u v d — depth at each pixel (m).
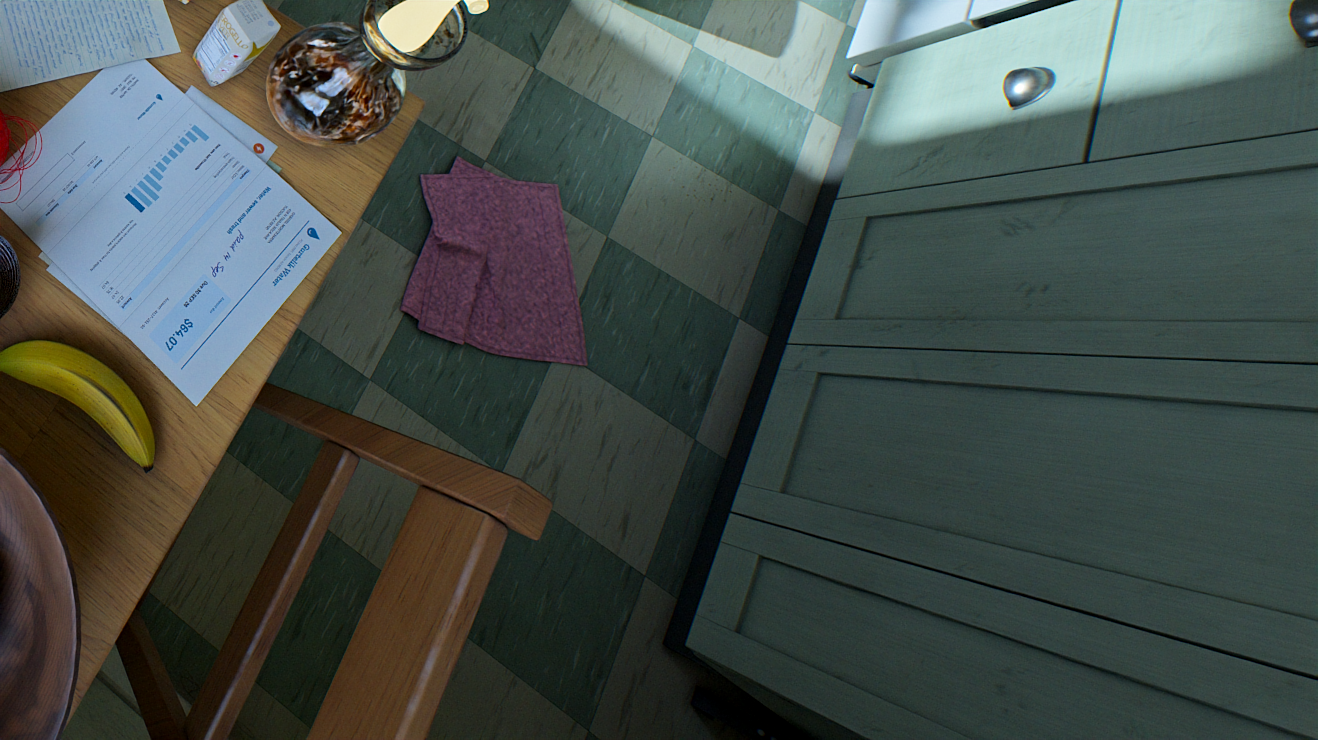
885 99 1.240
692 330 1.226
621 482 1.142
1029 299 0.885
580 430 1.169
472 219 1.279
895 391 0.951
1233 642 0.604
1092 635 0.673
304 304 0.511
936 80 1.177
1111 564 0.694
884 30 1.315
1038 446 0.793
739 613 0.944
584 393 1.189
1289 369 0.668
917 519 0.847
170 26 0.590
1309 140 0.751
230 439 0.480
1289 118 0.775
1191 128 0.844
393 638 0.386
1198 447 0.692
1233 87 0.833
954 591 0.775
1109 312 0.811
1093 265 0.850
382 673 0.378
